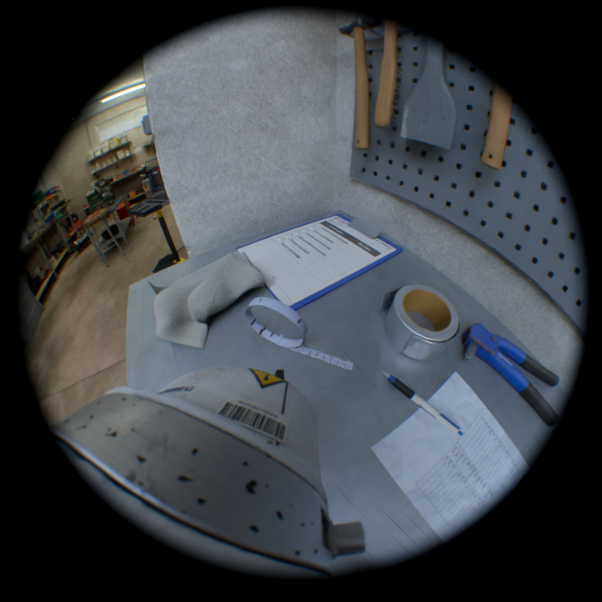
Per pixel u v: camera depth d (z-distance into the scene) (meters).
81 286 1.756
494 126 0.133
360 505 0.136
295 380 0.246
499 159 0.157
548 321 0.193
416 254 0.442
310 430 0.061
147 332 0.292
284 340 0.285
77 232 2.812
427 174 0.313
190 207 0.411
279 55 0.259
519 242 0.209
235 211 0.483
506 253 0.238
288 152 0.452
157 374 0.241
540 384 0.183
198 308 0.276
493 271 0.285
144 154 3.701
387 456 0.173
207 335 0.293
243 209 0.492
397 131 0.313
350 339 0.288
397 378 0.242
